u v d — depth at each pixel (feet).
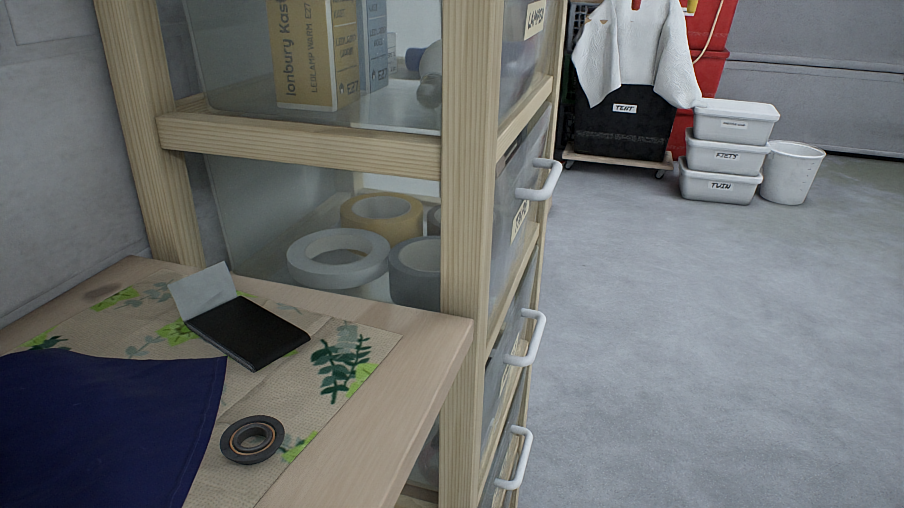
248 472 1.078
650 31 9.278
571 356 5.700
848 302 6.668
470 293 1.597
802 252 7.835
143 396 1.218
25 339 1.440
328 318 1.548
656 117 9.898
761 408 5.044
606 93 9.744
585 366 5.561
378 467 1.099
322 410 1.233
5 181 1.446
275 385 1.302
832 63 11.246
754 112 8.705
